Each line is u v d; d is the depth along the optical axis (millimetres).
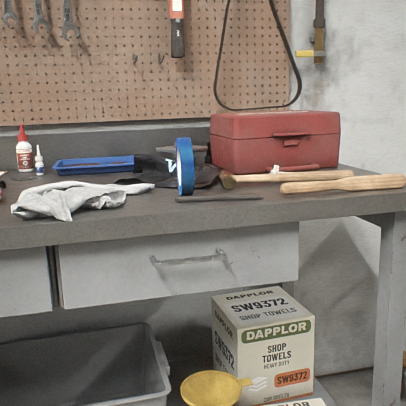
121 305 1614
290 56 1473
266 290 1581
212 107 1520
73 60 1396
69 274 861
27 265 840
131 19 1432
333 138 1242
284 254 953
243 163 1192
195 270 916
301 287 1762
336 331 1839
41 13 1299
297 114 1207
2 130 1413
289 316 1394
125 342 1454
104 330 1433
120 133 1471
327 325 1823
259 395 1394
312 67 1594
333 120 1233
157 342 1358
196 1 1441
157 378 1254
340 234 1753
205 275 923
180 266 907
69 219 805
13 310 851
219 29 1474
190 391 1198
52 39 1371
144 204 913
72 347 1416
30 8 1363
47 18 1357
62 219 800
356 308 1838
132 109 1464
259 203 890
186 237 898
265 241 937
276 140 1201
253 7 1484
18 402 1398
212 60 1489
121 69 1432
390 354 1074
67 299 870
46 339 1394
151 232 843
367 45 1623
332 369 1872
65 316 1577
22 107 1390
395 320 1057
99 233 822
